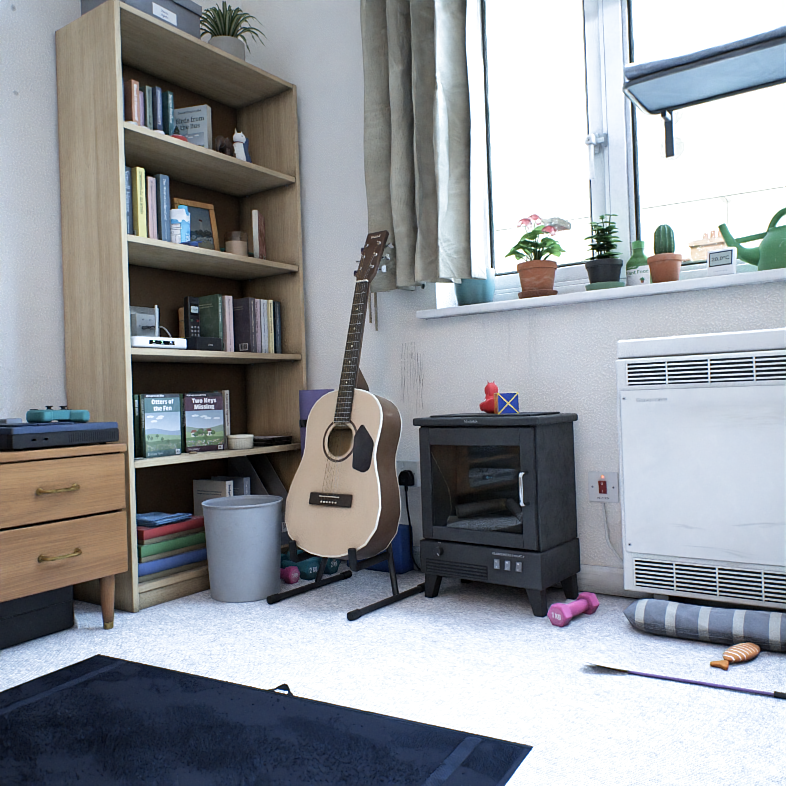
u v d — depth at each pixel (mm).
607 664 1477
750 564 1690
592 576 2067
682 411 1767
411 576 2326
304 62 2689
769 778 1060
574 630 1745
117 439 1895
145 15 2122
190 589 2196
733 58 1758
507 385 2229
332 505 2044
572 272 2268
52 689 1490
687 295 1923
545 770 1104
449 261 2167
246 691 1444
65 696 1449
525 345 2193
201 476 2602
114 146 2042
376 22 2349
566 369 2119
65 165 2184
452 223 2175
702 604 1898
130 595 2027
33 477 1691
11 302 2093
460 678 1475
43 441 1733
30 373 2132
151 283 2456
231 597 2090
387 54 2362
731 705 1306
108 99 2055
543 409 2162
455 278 2260
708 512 1736
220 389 2688
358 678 1494
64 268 2195
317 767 1134
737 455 1697
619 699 1348
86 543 1794
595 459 2073
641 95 1960
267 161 2709
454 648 1651
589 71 2228
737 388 1695
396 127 2263
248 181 2595
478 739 1209
